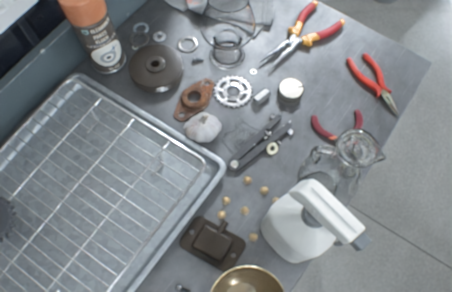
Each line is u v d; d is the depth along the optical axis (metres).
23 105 0.677
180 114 0.710
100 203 0.641
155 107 0.715
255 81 0.741
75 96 0.717
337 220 0.390
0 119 0.646
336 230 0.389
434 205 1.570
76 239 0.617
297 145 0.693
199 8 0.772
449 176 1.621
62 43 0.671
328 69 0.755
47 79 0.693
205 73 0.745
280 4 0.815
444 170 1.631
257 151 0.676
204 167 0.614
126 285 0.592
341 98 0.732
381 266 1.472
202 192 0.648
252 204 0.651
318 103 0.726
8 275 0.541
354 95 0.735
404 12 1.963
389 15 1.950
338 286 1.442
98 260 0.606
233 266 0.609
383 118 0.718
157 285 0.597
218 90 0.726
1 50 0.607
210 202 0.650
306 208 0.421
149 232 0.574
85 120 0.698
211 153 0.657
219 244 0.611
